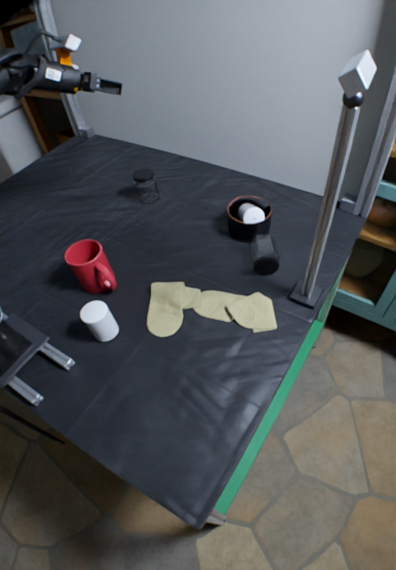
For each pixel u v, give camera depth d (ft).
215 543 3.534
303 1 1.961
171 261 2.636
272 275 2.531
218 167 3.440
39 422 4.364
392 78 1.986
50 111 5.110
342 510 3.704
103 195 3.193
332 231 2.818
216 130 3.141
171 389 1.998
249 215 2.588
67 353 2.154
